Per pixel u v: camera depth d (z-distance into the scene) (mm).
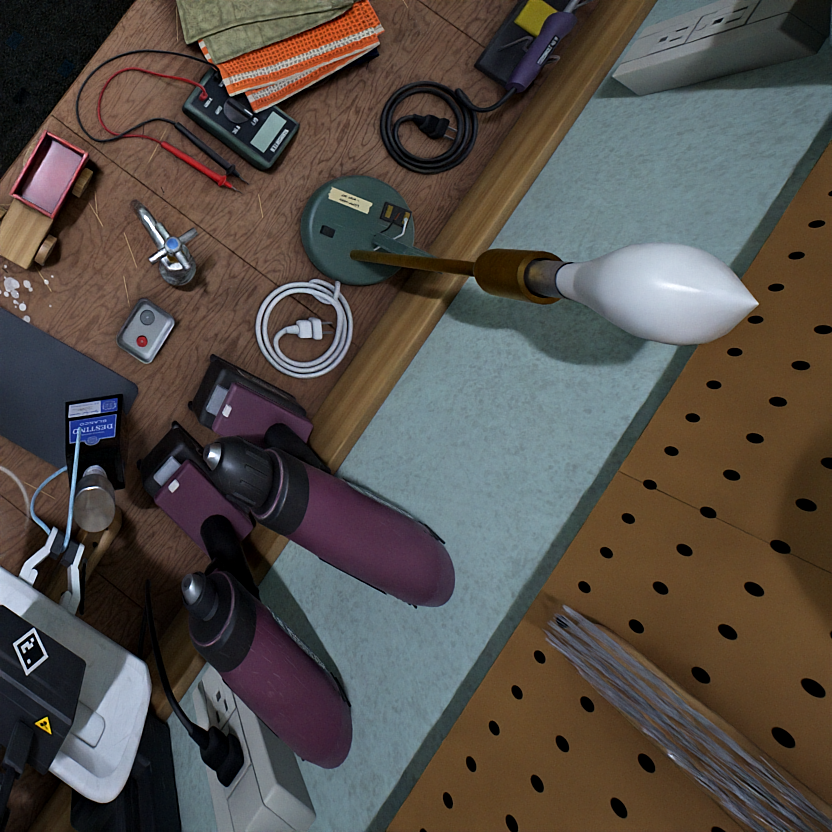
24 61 1513
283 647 320
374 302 572
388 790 293
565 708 237
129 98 589
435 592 311
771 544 215
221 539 444
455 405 424
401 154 578
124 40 594
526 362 392
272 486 329
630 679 212
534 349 393
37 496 559
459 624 316
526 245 469
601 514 273
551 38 530
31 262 550
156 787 407
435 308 503
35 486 559
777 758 182
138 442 562
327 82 590
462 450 391
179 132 586
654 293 233
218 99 553
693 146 386
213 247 577
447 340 479
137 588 551
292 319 571
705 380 271
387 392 497
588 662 227
